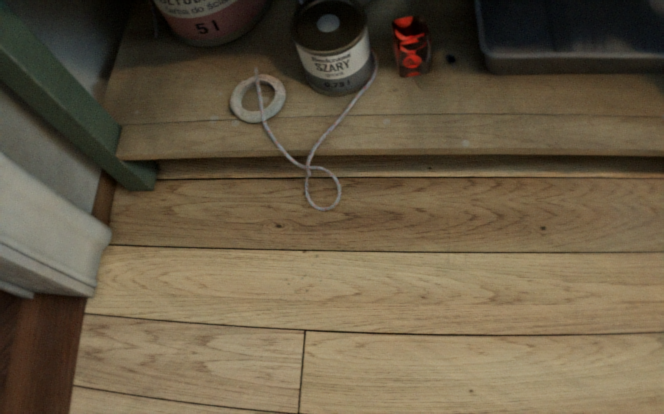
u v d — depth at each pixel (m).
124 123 0.872
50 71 0.678
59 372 0.878
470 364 0.782
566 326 0.776
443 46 0.822
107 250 0.959
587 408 0.725
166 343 0.873
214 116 0.843
